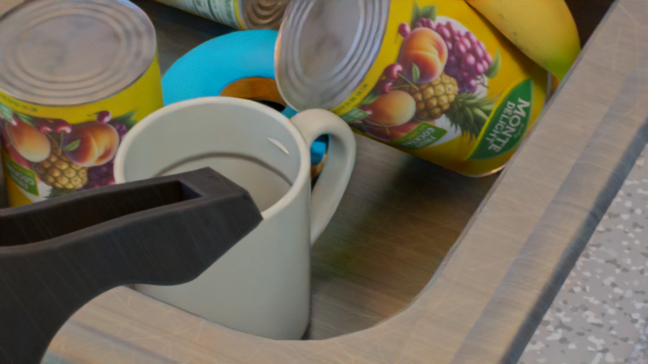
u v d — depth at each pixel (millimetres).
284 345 606
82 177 826
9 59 818
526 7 825
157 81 829
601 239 638
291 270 789
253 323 795
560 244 632
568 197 647
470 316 612
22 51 821
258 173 826
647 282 624
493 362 597
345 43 825
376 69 810
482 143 860
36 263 374
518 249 633
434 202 891
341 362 600
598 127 673
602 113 678
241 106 802
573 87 688
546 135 671
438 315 613
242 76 919
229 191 398
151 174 812
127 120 816
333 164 840
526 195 650
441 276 625
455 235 876
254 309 789
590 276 627
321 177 846
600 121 675
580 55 704
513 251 632
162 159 813
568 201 646
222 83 912
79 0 845
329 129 811
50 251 375
